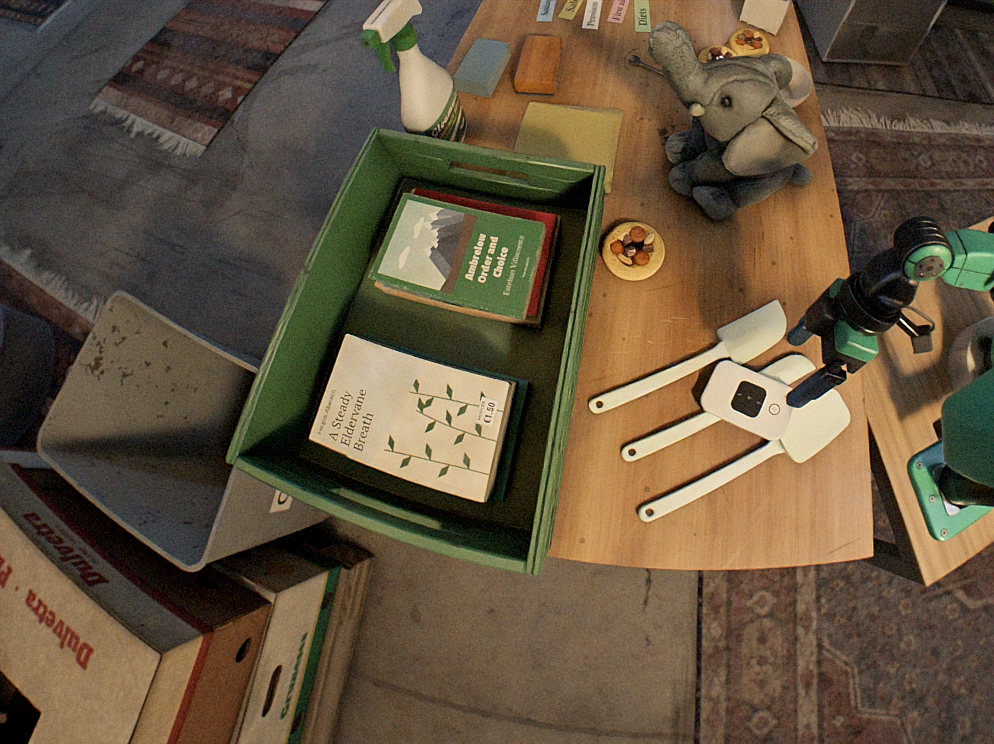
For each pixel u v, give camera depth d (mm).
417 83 505
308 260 372
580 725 387
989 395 149
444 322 440
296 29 1857
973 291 543
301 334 342
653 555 289
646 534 305
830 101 1752
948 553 288
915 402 435
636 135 667
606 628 555
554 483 266
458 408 324
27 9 1832
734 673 472
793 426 375
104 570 193
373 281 461
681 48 445
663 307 486
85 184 1103
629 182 609
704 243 548
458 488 273
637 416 395
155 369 559
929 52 2024
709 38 835
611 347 449
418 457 286
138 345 534
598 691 445
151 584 223
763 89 466
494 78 704
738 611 581
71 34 1698
